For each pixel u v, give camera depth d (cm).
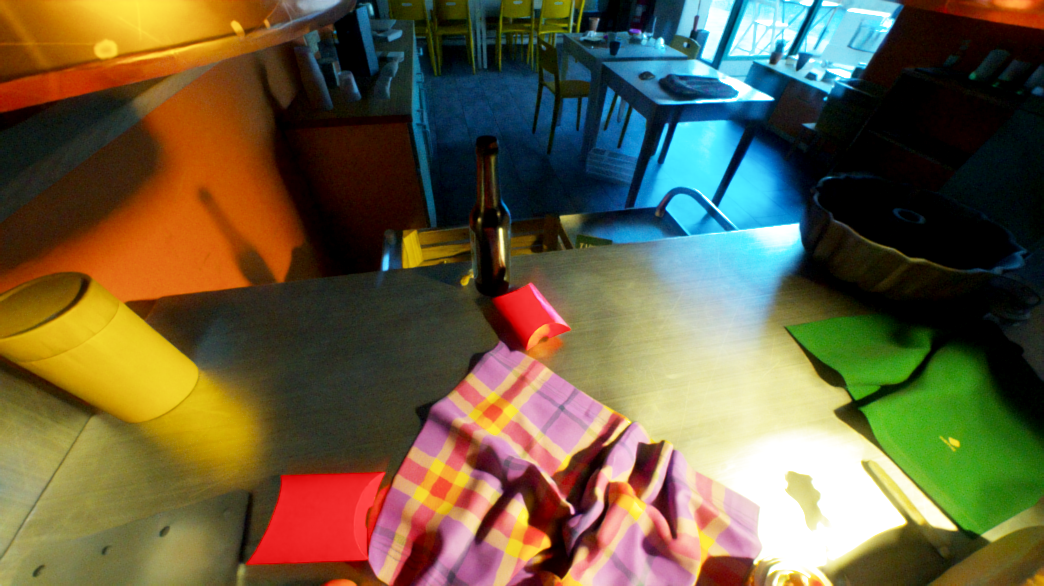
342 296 52.3
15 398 32.6
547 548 31.3
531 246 88.8
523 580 28.9
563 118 359.3
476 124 343.9
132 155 61.4
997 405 41.1
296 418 39.5
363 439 38.1
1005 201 174.4
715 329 49.5
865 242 48.6
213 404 40.4
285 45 132.4
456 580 28.6
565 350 46.6
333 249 157.1
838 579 30.5
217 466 35.8
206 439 37.6
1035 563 23.4
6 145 48.6
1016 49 193.7
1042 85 175.7
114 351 33.2
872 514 34.0
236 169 91.8
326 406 40.5
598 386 43.1
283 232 113.1
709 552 31.5
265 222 102.9
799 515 33.9
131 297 57.9
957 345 45.0
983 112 209.4
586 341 47.7
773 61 341.3
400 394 41.8
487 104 382.2
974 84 195.3
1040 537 26.2
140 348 35.4
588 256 59.8
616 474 34.9
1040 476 36.4
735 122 363.0
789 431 39.6
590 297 53.3
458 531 30.9
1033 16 9.7
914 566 31.2
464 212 239.6
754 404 41.8
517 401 40.5
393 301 51.9
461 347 46.6
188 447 37.0
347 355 45.3
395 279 55.1
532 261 58.7
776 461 37.3
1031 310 53.4
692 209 248.4
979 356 43.6
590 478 33.4
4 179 42.4
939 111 228.6
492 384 42.7
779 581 27.0
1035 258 56.8
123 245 57.7
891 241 54.1
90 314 31.1
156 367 37.1
